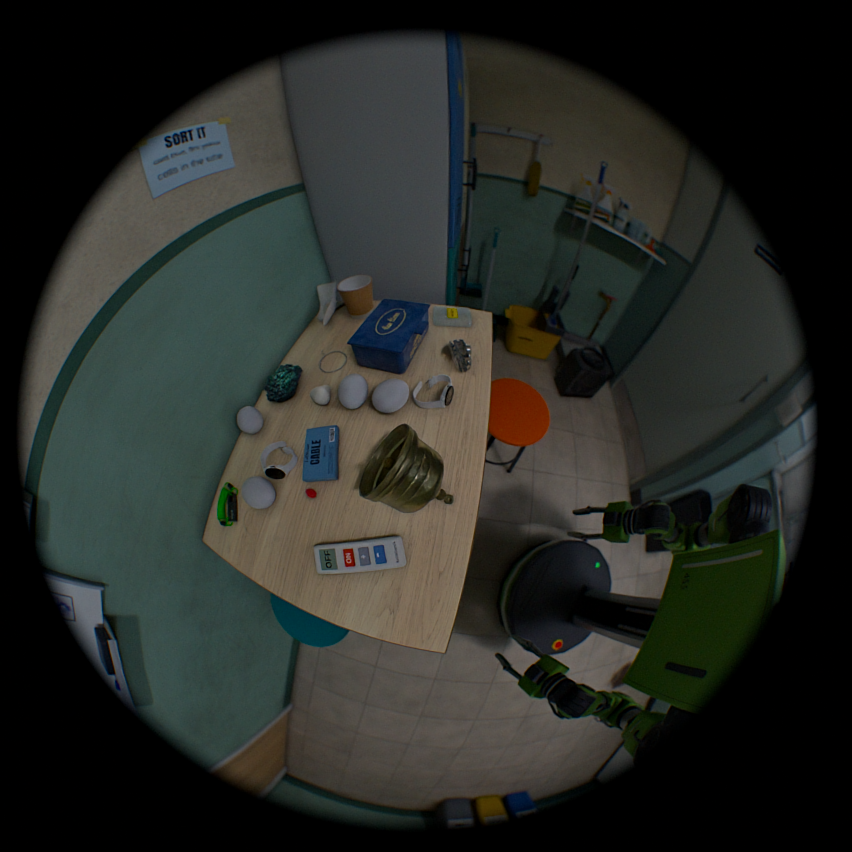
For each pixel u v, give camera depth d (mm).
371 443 426
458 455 407
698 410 511
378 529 352
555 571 663
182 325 235
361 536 347
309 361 543
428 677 646
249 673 336
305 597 292
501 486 1095
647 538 816
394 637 263
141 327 149
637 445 1004
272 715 313
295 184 309
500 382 842
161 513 228
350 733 407
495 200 831
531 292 1345
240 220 243
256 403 490
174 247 141
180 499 281
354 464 407
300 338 597
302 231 437
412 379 493
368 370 513
